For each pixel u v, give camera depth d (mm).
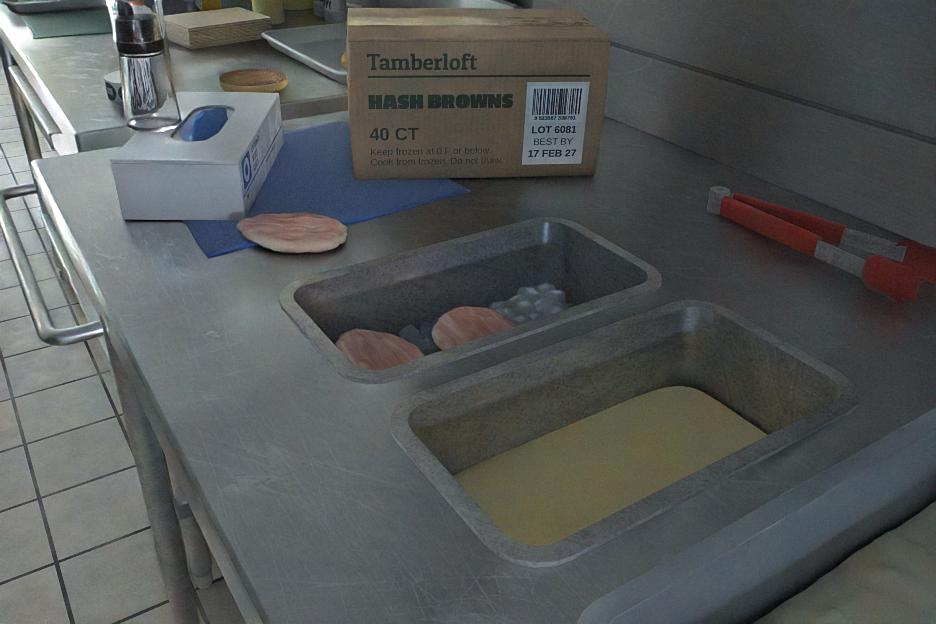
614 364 667
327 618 415
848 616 506
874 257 717
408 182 925
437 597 428
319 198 881
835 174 877
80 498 1727
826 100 880
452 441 597
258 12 1585
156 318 662
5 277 2550
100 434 1908
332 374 600
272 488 495
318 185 913
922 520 578
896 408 580
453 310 764
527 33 883
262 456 520
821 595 520
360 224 828
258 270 737
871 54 825
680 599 446
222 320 662
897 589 523
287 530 466
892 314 695
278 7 1589
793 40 895
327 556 450
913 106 803
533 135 920
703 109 1007
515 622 416
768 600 512
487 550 457
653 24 1060
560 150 933
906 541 560
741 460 522
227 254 763
